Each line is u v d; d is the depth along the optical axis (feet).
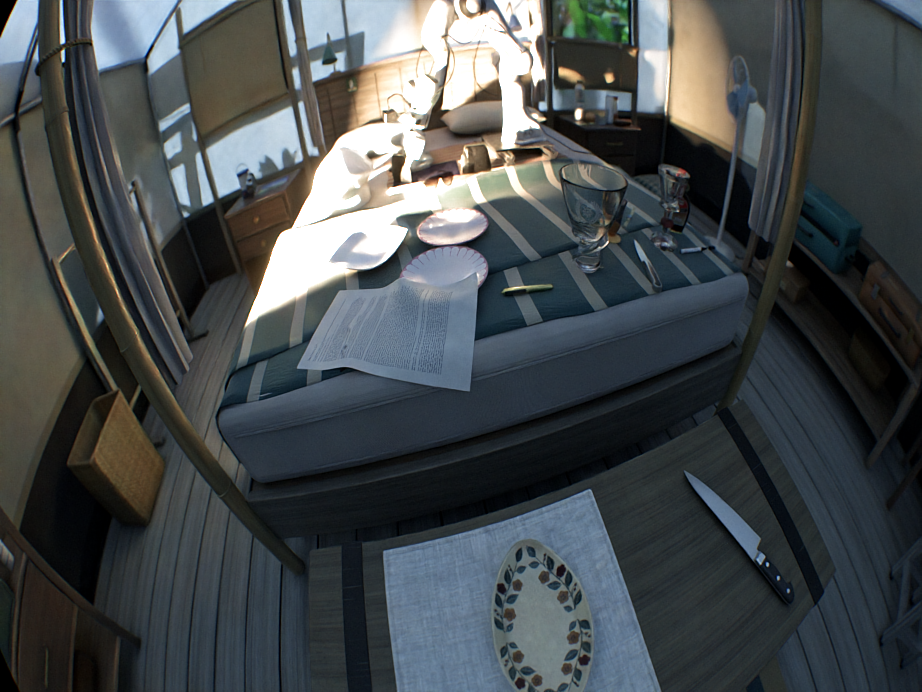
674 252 2.787
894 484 1.828
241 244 5.895
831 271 3.014
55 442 2.036
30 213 1.461
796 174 1.720
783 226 2.013
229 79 5.129
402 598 1.542
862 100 1.980
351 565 1.663
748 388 3.856
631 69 6.993
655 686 1.061
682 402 2.897
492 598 1.434
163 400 1.535
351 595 1.546
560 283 2.575
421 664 1.308
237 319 6.341
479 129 5.982
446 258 2.868
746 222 6.172
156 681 1.672
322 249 3.435
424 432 2.394
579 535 1.681
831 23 1.936
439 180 4.434
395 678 1.261
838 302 3.776
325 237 3.614
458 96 6.794
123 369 4.147
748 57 4.483
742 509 1.533
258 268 6.848
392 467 2.479
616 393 2.769
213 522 3.283
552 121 7.630
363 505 2.559
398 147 5.875
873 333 2.885
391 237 3.299
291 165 6.930
